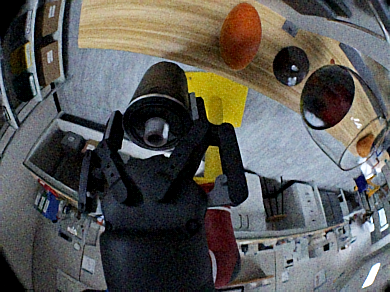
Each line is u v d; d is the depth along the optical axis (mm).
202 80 1015
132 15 164
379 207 2958
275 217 1557
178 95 141
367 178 2172
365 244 2144
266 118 1237
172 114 142
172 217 80
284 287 1271
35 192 797
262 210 1449
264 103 1128
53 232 826
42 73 516
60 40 515
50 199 839
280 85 256
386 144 259
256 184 1667
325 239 2031
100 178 114
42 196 788
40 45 407
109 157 96
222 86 1041
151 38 203
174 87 145
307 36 169
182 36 203
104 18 155
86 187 90
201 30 195
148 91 127
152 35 199
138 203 85
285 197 2026
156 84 136
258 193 1587
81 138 1284
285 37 183
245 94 1074
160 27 189
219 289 334
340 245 1994
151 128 132
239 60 194
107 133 116
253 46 174
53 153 1195
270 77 247
